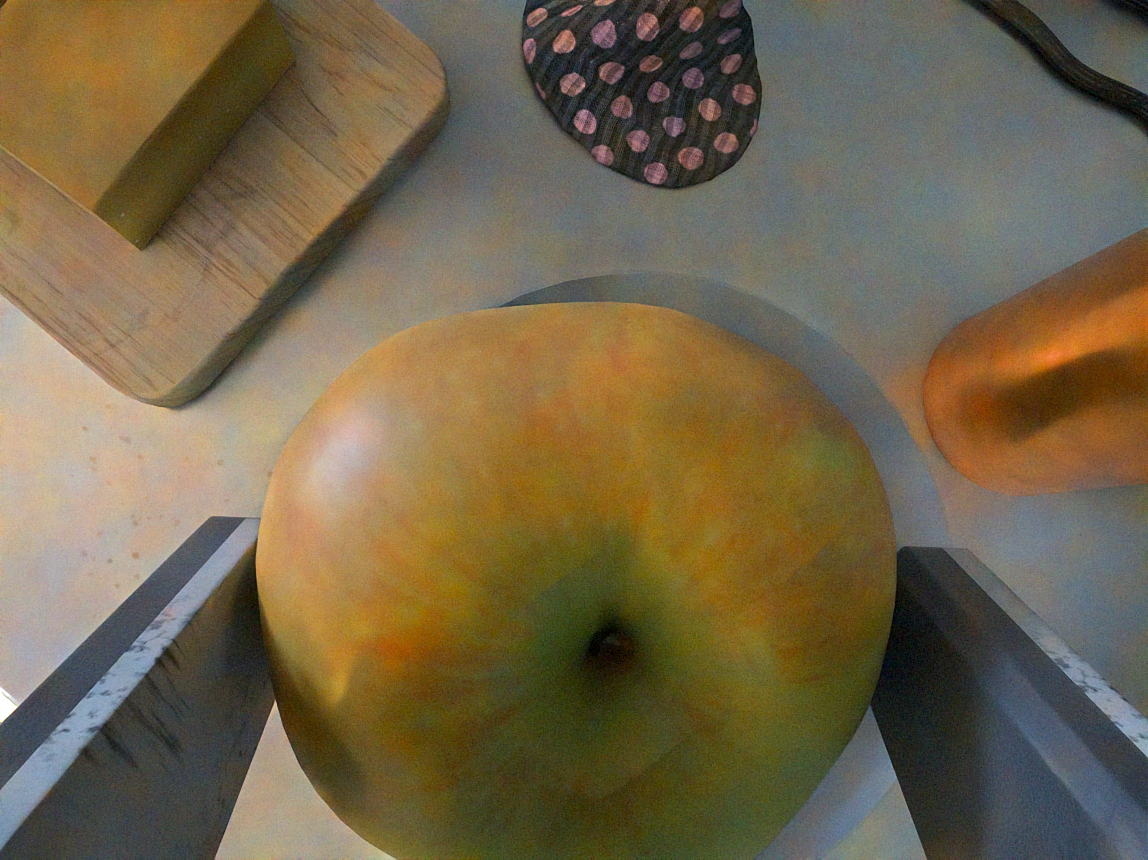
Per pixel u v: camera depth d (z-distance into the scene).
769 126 0.330
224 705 0.086
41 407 0.303
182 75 0.264
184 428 0.305
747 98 0.326
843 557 0.078
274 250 0.295
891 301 0.325
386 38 0.306
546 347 0.080
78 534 0.298
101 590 0.297
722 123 0.325
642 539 0.076
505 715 0.077
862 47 0.336
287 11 0.305
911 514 0.251
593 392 0.077
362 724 0.075
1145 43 0.343
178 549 0.090
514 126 0.324
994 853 0.074
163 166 0.275
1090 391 0.231
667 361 0.079
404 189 0.319
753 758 0.082
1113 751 0.065
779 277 0.323
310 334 0.311
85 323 0.289
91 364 0.288
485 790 0.077
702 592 0.078
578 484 0.075
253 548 0.092
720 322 0.260
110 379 0.287
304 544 0.077
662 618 0.081
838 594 0.078
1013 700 0.073
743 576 0.076
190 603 0.079
